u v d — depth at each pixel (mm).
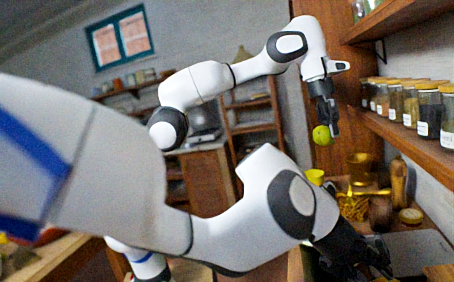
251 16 2521
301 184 342
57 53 3235
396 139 509
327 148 1143
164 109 625
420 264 514
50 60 3298
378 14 482
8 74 3594
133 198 184
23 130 137
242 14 2536
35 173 144
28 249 930
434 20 520
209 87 646
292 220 290
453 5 379
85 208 166
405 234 625
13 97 145
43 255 995
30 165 142
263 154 378
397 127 595
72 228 180
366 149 1099
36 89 162
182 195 2719
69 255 1045
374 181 996
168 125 608
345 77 1040
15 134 131
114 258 1358
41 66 3369
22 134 135
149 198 197
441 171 335
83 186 161
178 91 641
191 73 640
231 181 2435
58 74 3325
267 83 2670
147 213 202
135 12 2862
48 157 141
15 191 142
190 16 2670
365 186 969
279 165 375
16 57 3453
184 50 2793
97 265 2232
